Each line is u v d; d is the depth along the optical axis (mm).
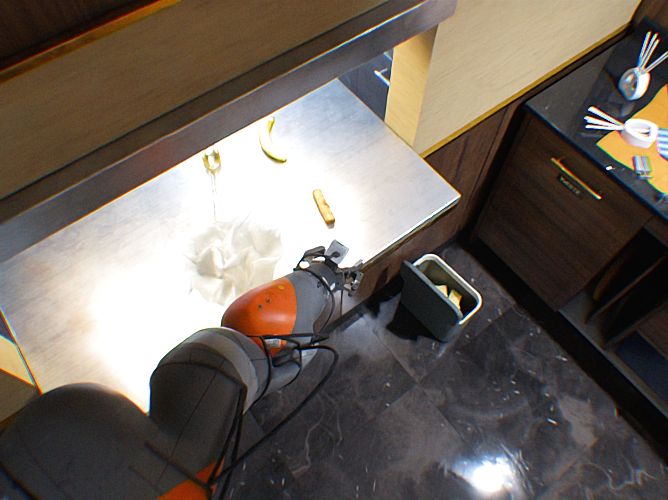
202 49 767
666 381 1986
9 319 1199
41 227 765
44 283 1244
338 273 1054
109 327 1192
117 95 732
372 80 2156
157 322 1199
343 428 2030
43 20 577
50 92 664
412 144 1443
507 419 2049
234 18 762
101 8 609
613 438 2015
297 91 909
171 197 1364
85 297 1227
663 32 1693
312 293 936
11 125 663
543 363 2158
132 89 741
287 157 1429
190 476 559
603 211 1647
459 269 2364
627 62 1733
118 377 1137
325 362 2155
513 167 1887
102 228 1318
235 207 1351
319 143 1453
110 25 612
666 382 1985
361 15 929
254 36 811
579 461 1974
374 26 915
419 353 2176
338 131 1475
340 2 873
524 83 1620
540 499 1911
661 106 1638
